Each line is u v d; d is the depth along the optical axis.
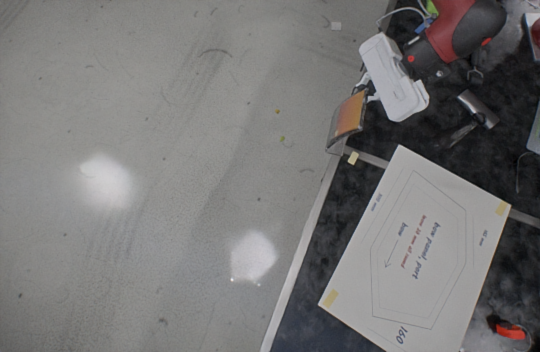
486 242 1.049
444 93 1.235
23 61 2.234
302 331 0.969
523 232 1.061
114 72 2.199
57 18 2.356
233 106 2.107
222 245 1.816
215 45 2.268
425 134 1.179
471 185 1.112
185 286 1.747
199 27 2.320
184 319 1.694
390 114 0.684
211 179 1.944
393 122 1.196
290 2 2.391
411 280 1.012
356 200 1.100
